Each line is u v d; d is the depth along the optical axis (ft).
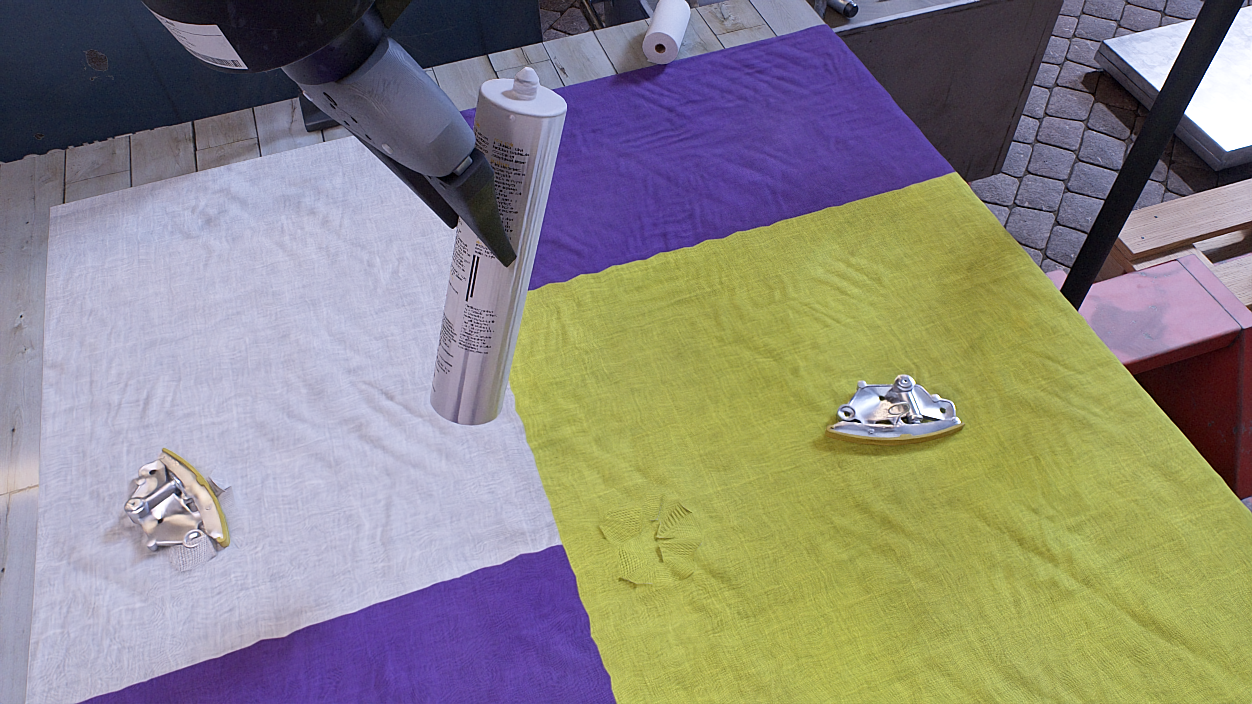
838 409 2.524
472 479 2.453
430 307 2.830
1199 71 3.005
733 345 2.706
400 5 1.391
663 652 2.153
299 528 2.378
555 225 3.034
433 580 2.279
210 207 3.134
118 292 2.904
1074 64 7.781
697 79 3.497
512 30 3.863
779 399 2.584
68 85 3.461
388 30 3.692
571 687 2.109
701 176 3.162
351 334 2.772
